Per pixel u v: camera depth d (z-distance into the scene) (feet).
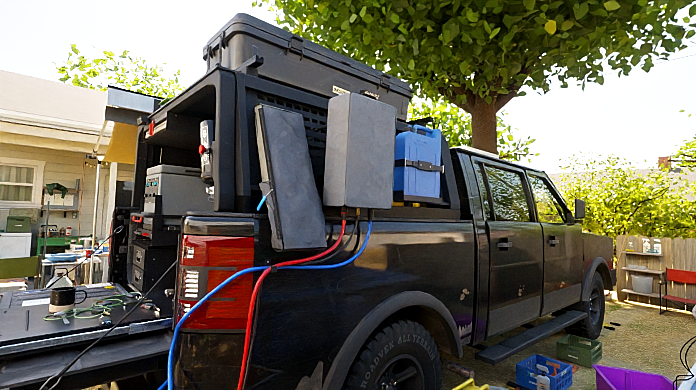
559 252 11.347
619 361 11.997
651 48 19.328
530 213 10.714
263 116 4.891
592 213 28.540
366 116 5.135
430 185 6.826
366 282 5.660
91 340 4.487
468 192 8.290
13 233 20.124
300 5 26.069
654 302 20.112
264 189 4.577
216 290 4.200
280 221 4.438
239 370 4.310
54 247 22.984
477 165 9.734
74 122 22.184
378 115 5.312
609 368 9.121
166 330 5.214
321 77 6.834
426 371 6.819
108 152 10.520
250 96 5.194
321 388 5.084
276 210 4.457
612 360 12.056
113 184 20.654
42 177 22.597
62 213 23.234
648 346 13.597
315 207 4.835
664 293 19.826
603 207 26.634
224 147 4.790
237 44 5.791
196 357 4.267
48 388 3.754
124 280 8.348
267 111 4.978
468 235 7.773
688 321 17.508
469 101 28.690
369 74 7.601
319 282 5.041
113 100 8.993
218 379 4.282
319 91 6.820
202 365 4.268
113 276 8.353
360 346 5.409
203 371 4.267
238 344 4.314
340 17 23.770
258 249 4.426
